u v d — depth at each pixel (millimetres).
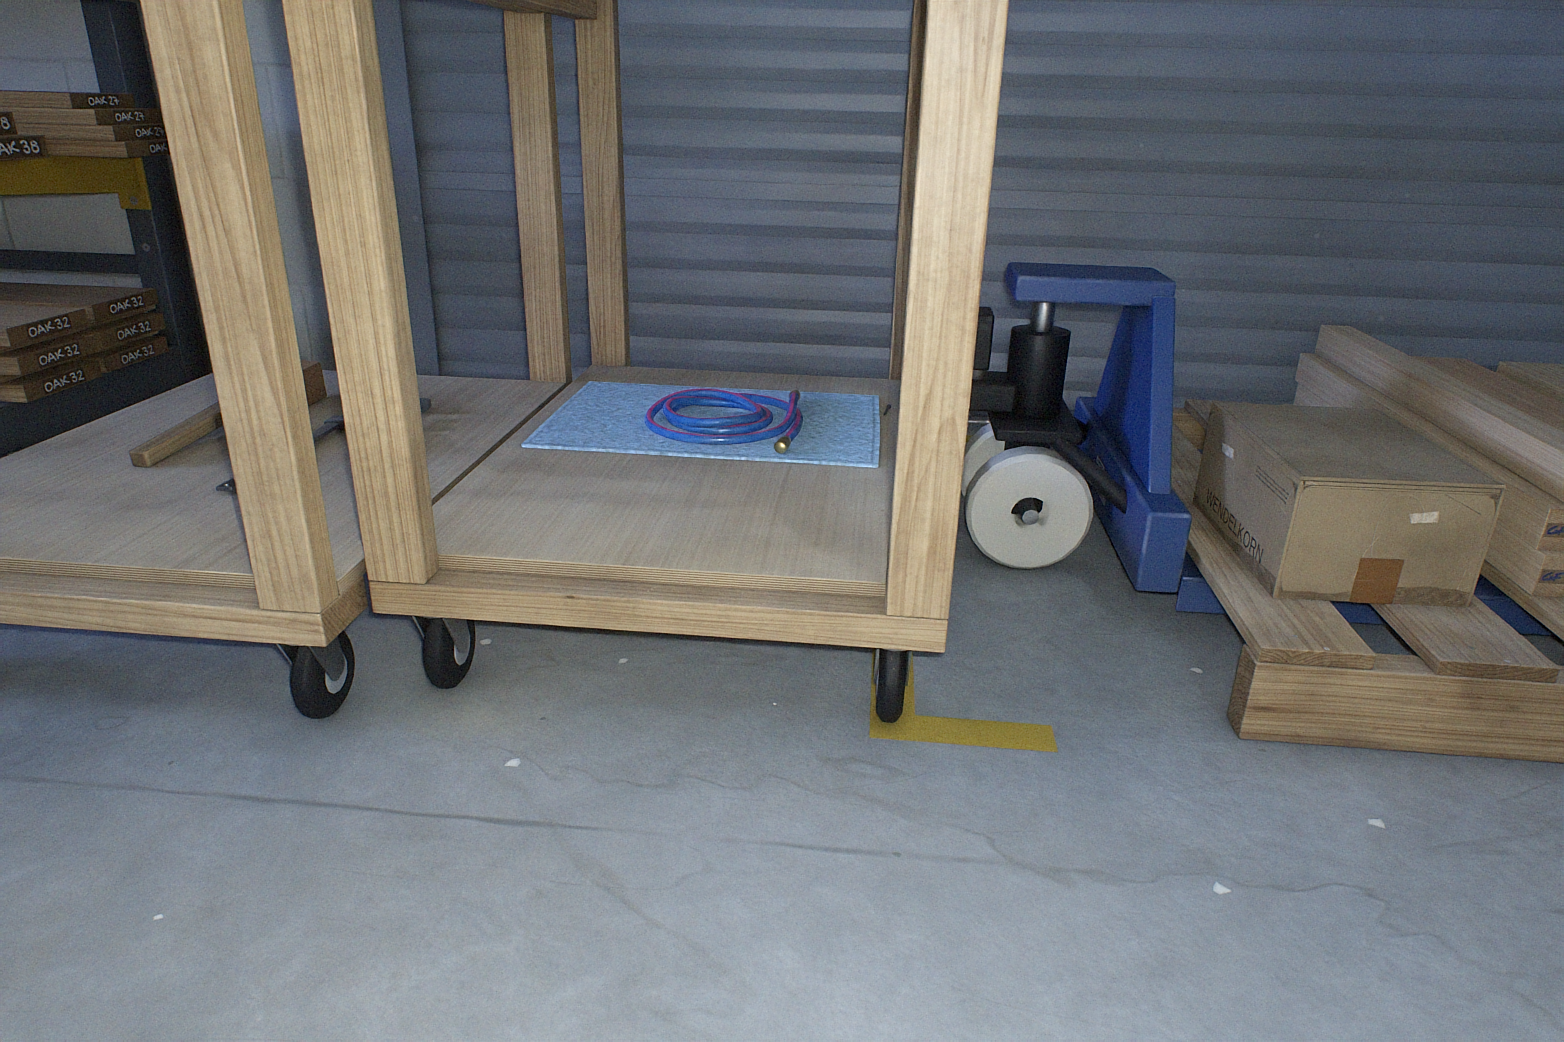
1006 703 1161
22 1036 728
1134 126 1936
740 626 1033
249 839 923
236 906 848
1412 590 1158
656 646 1262
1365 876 913
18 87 2177
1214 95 1903
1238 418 1320
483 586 1051
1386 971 813
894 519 972
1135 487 1340
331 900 856
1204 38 1866
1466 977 809
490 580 1065
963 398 920
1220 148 1932
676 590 1053
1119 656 1266
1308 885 901
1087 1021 762
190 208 847
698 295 2129
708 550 1104
